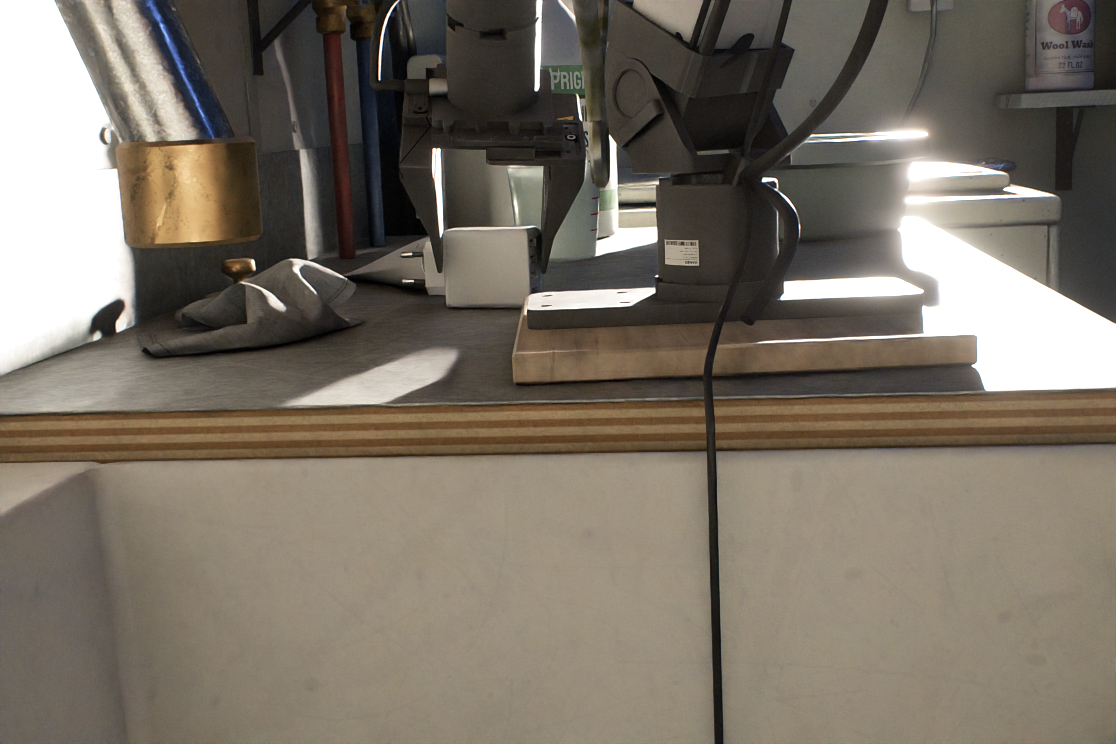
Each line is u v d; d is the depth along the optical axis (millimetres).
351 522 601
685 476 583
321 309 807
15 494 566
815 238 1240
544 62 1296
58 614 565
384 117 1622
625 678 596
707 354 602
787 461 578
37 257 776
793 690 588
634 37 706
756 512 581
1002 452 570
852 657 584
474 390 638
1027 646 575
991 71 2111
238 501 606
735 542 584
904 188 1279
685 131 694
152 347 765
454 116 858
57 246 799
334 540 603
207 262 1035
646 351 639
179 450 633
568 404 610
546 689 600
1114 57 2089
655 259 1161
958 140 2134
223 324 823
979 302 837
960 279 946
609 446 611
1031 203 1467
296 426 625
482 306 907
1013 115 2119
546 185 886
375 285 1066
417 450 621
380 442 622
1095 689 574
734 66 691
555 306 718
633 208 1558
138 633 618
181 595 614
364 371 699
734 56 686
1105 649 572
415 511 598
